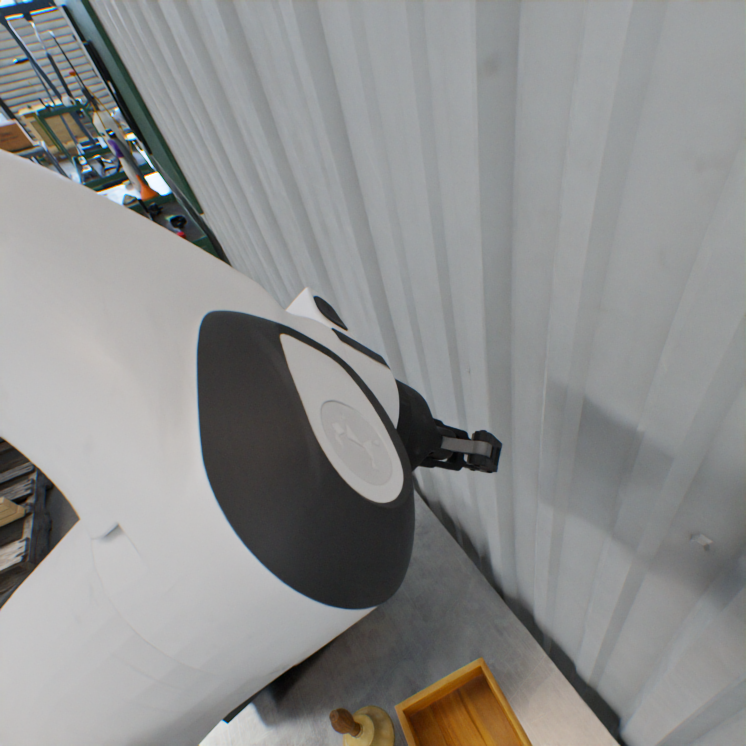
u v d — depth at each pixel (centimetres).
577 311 28.0
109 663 13.1
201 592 11.3
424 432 28.9
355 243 53.3
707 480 27.1
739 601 27.6
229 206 134.9
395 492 14.2
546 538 50.7
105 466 11.6
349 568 11.8
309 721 70.4
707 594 32.8
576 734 61.8
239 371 12.5
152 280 13.8
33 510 247.5
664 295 23.4
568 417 34.7
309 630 12.5
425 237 40.2
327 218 64.4
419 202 38.4
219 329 13.6
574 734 61.8
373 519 12.4
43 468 12.4
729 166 18.9
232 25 58.4
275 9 46.8
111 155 397.7
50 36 880.6
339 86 43.2
